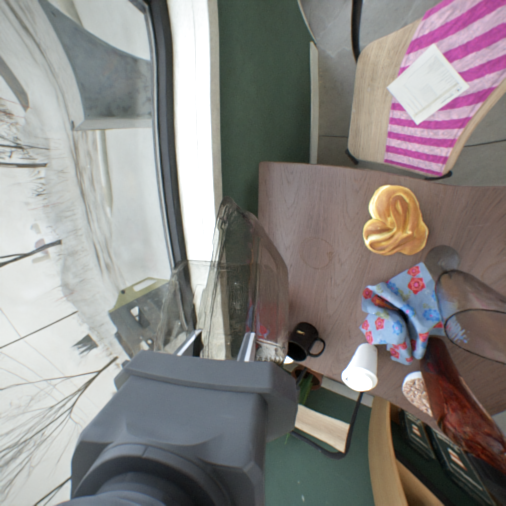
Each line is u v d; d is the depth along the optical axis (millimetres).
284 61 648
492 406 354
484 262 284
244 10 433
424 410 382
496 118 605
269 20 519
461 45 378
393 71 440
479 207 268
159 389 93
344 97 879
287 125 778
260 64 549
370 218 406
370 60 459
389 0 662
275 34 562
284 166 489
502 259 273
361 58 470
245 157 618
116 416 72
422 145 461
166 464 52
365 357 444
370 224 377
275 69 618
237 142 572
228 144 545
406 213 318
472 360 341
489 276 286
